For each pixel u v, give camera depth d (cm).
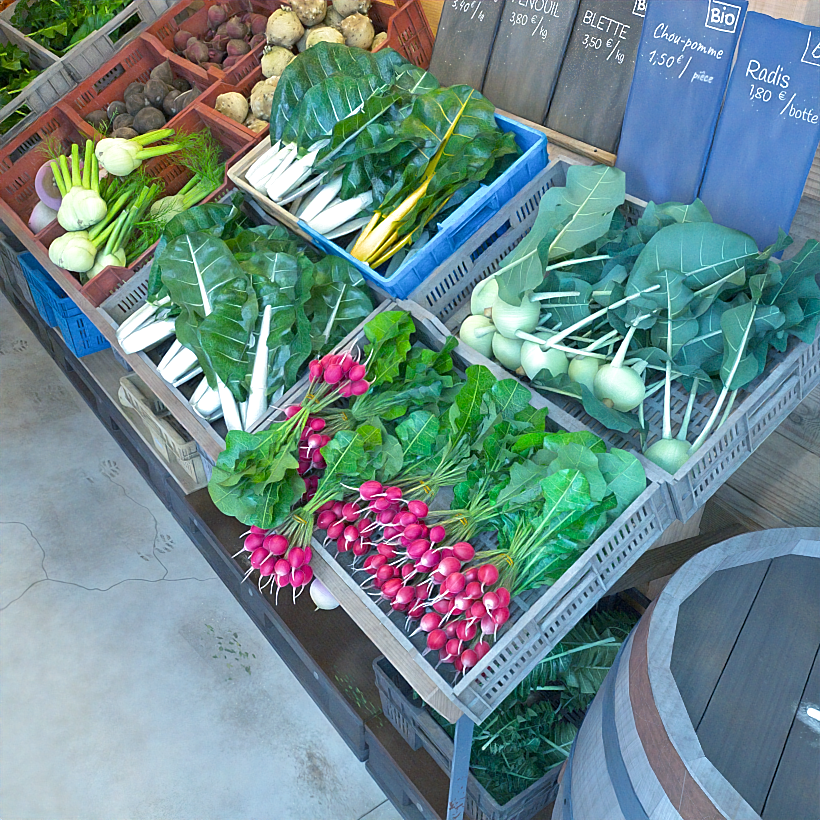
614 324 129.8
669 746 97.2
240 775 194.8
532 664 120.8
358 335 153.3
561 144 177.9
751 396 118.5
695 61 140.6
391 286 152.2
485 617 116.8
